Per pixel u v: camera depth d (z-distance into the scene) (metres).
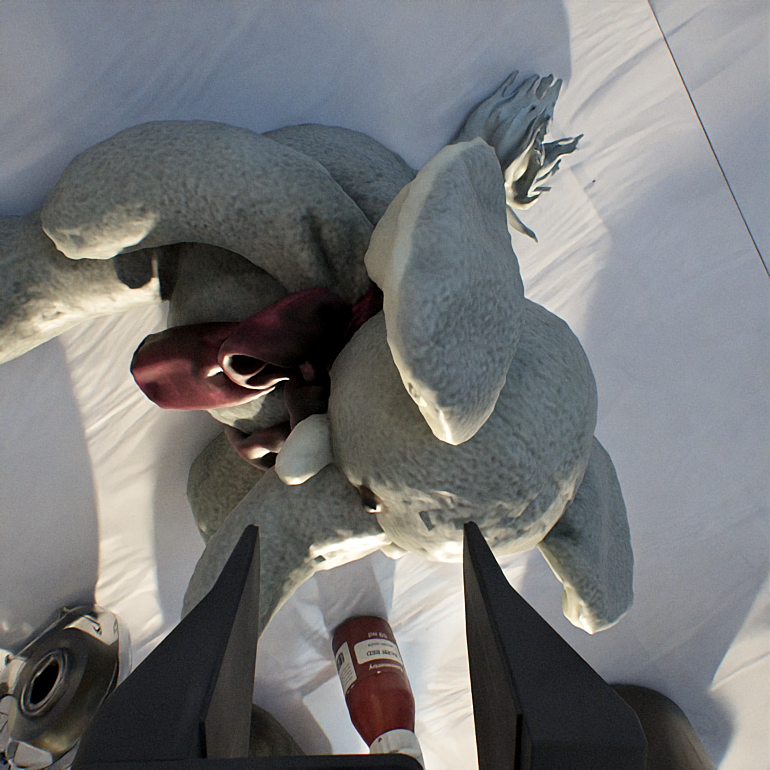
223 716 0.212
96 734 0.190
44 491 0.507
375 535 0.341
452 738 0.698
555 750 0.189
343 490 0.337
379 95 0.440
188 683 0.203
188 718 0.194
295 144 0.400
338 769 0.183
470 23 0.434
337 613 0.605
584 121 0.472
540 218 0.494
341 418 0.327
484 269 0.278
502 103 0.446
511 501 0.317
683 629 0.697
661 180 0.499
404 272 0.268
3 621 0.545
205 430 0.511
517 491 0.317
